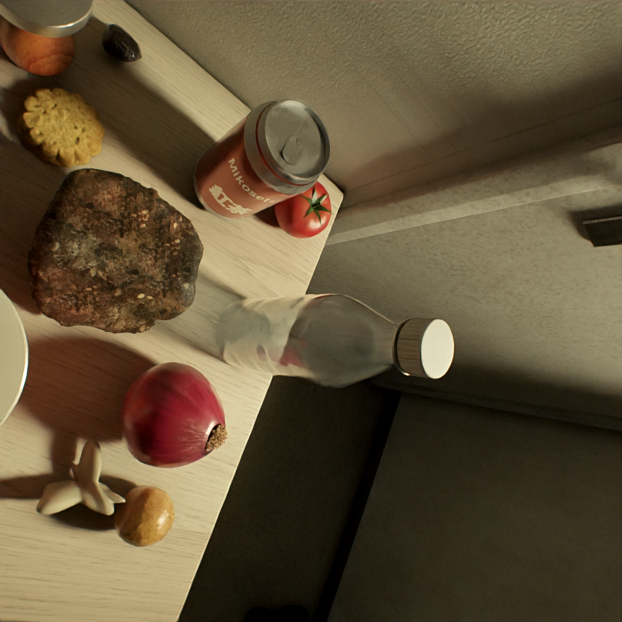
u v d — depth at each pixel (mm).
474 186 338
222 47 309
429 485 1258
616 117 242
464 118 292
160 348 315
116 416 293
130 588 296
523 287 491
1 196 246
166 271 276
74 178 226
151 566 307
